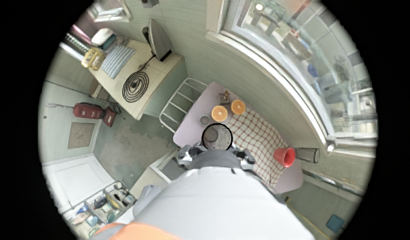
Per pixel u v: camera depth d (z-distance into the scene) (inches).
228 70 14.33
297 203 37.33
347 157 5.58
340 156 7.18
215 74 17.74
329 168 12.17
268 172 17.00
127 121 47.70
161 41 10.88
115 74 14.28
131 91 15.07
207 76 20.25
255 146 16.87
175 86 22.54
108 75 14.45
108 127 46.22
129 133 47.73
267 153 17.02
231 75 15.16
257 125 16.96
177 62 15.81
